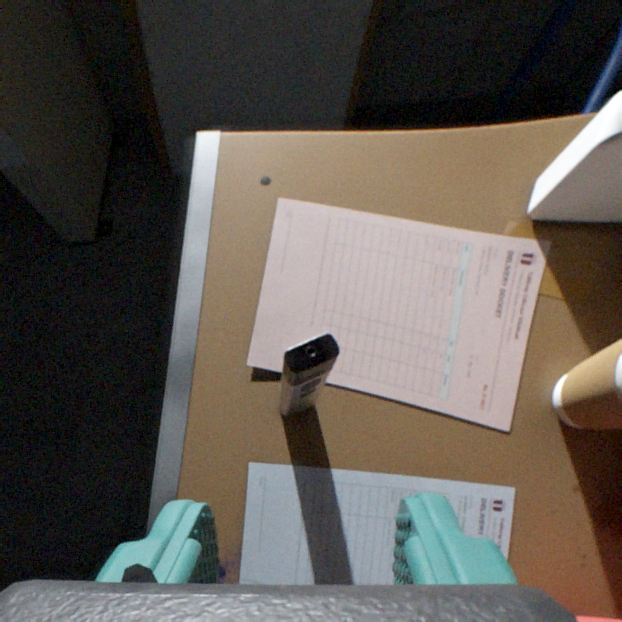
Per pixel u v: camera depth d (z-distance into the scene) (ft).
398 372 1.037
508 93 2.131
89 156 3.603
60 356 4.381
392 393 1.047
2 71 2.334
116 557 0.313
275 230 1.071
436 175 0.949
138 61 2.848
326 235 1.041
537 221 0.900
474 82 3.016
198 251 1.138
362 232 1.016
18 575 4.721
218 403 1.170
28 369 4.484
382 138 0.972
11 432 4.595
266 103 2.929
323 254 1.050
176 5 2.434
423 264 0.985
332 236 1.038
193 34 2.565
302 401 0.964
